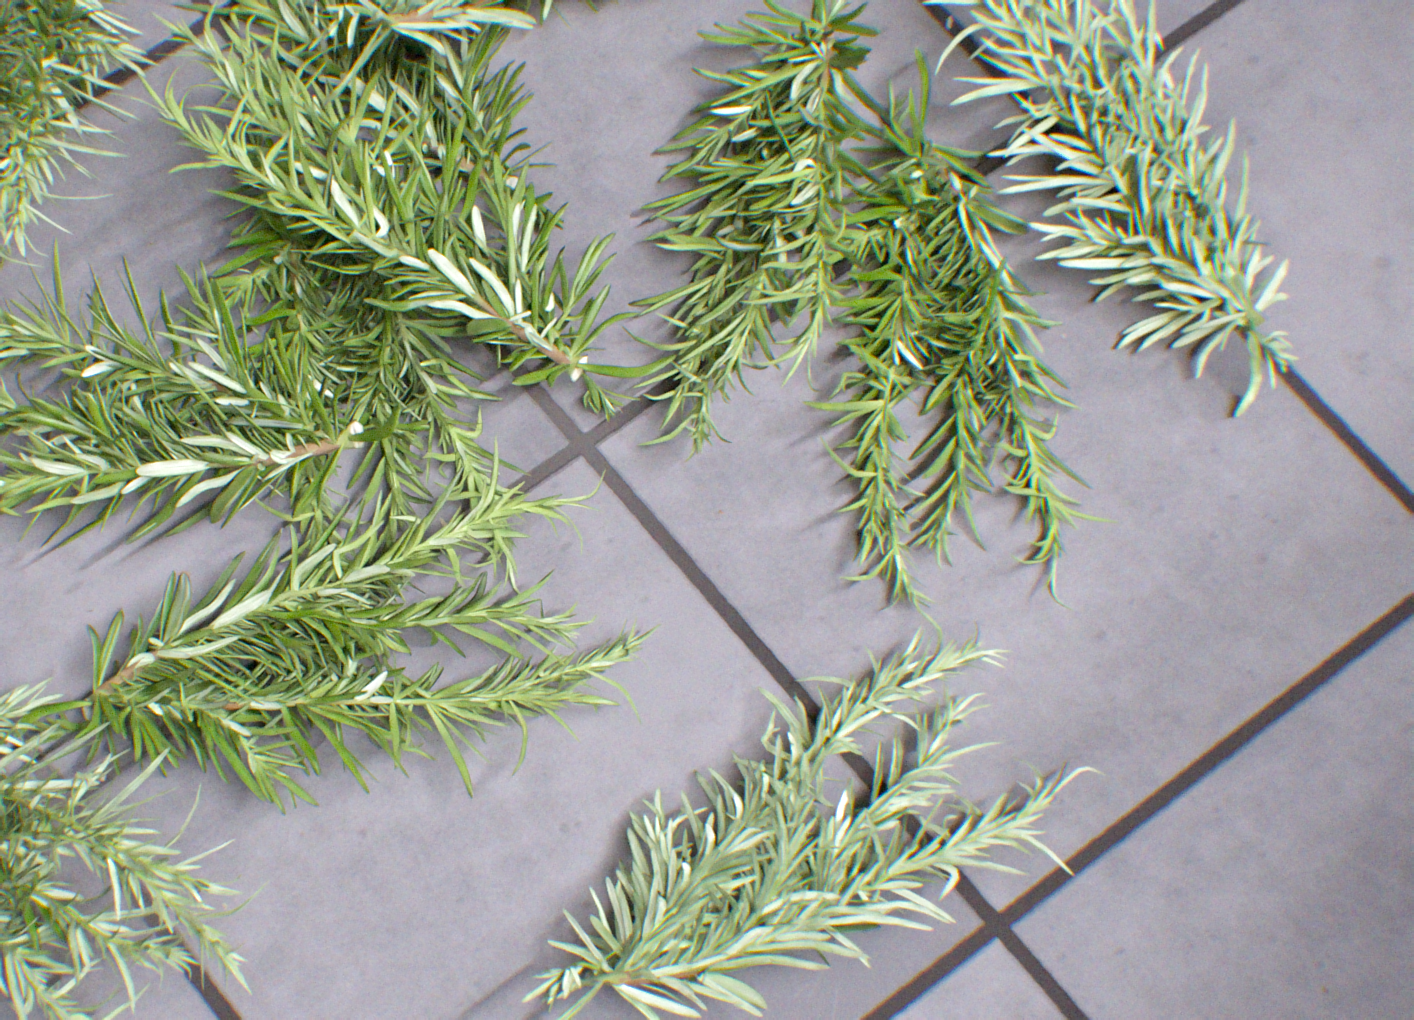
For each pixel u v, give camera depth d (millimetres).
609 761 986
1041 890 974
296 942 959
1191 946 968
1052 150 1045
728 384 1042
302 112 1026
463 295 1000
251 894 964
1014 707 999
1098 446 1037
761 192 1027
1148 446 1038
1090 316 1057
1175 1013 959
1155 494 1031
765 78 1063
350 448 964
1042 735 995
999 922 969
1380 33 1108
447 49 1049
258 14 1082
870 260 1063
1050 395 1034
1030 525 1025
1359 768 994
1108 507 1028
